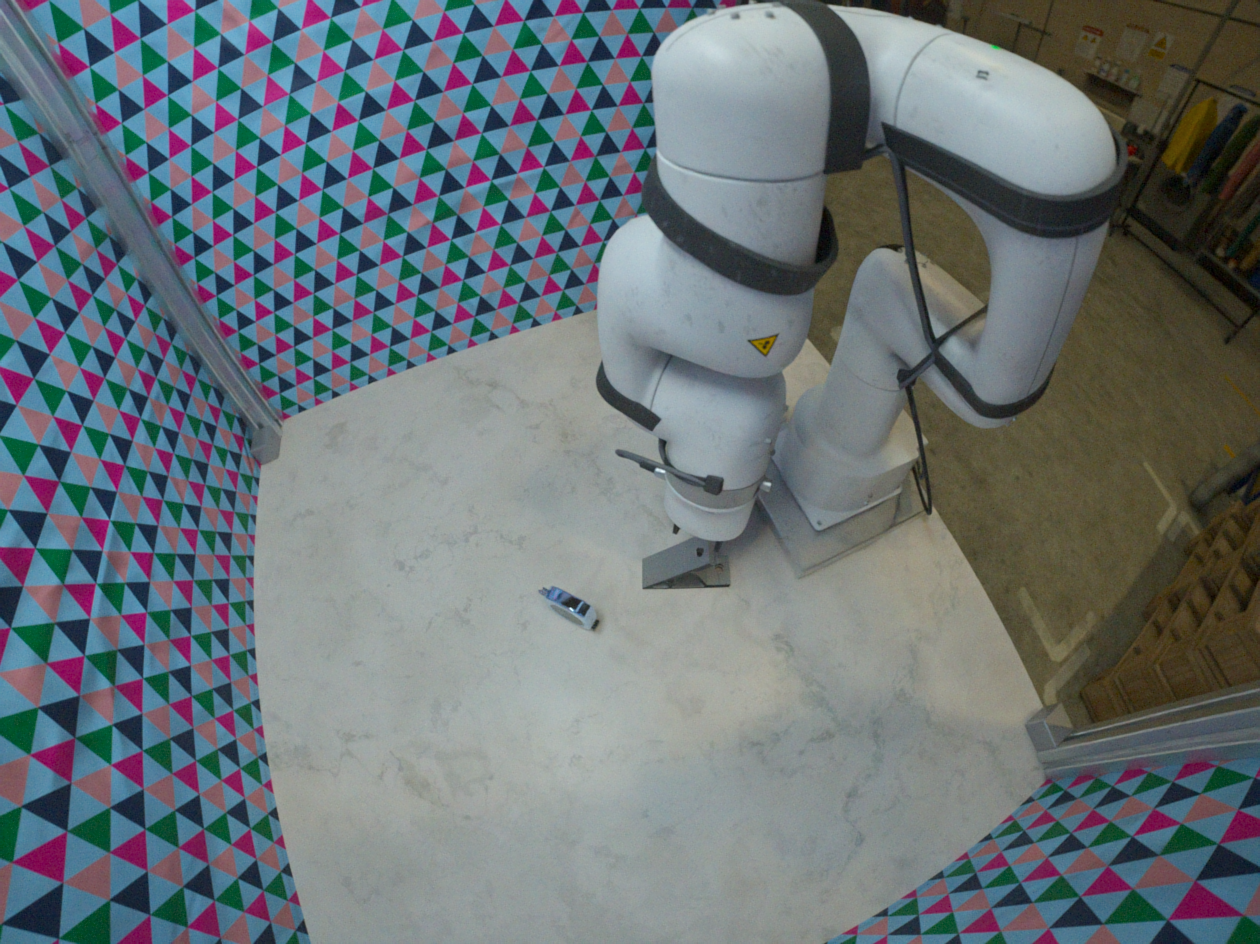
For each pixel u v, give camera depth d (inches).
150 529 12.71
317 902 11.12
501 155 19.66
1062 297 5.98
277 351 22.20
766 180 6.79
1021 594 43.90
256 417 23.30
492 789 14.93
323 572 20.03
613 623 18.72
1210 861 3.78
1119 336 71.23
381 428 24.83
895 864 12.08
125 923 4.79
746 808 14.29
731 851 13.34
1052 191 4.42
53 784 5.03
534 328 28.59
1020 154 4.45
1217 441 53.53
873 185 101.37
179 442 15.98
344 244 19.74
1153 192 107.53
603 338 11.95
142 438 13.24
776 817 13.97
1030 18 130.09
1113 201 4.15
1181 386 62.65
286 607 18.93
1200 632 22.47
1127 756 8.80
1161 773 7.17
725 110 5.84
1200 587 28.79
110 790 6.50
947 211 96.18
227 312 18.86
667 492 16.27
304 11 10.37
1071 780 11.01
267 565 20.17
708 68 5.43
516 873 12.96
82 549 8.78
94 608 8.64
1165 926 3.42
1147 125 98.49
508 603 19.28
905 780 14.07
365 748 15.51
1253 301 92.30
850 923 10.92
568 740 16.11
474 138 18.45
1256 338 77.26
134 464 12.46
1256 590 18.68
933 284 11.68
